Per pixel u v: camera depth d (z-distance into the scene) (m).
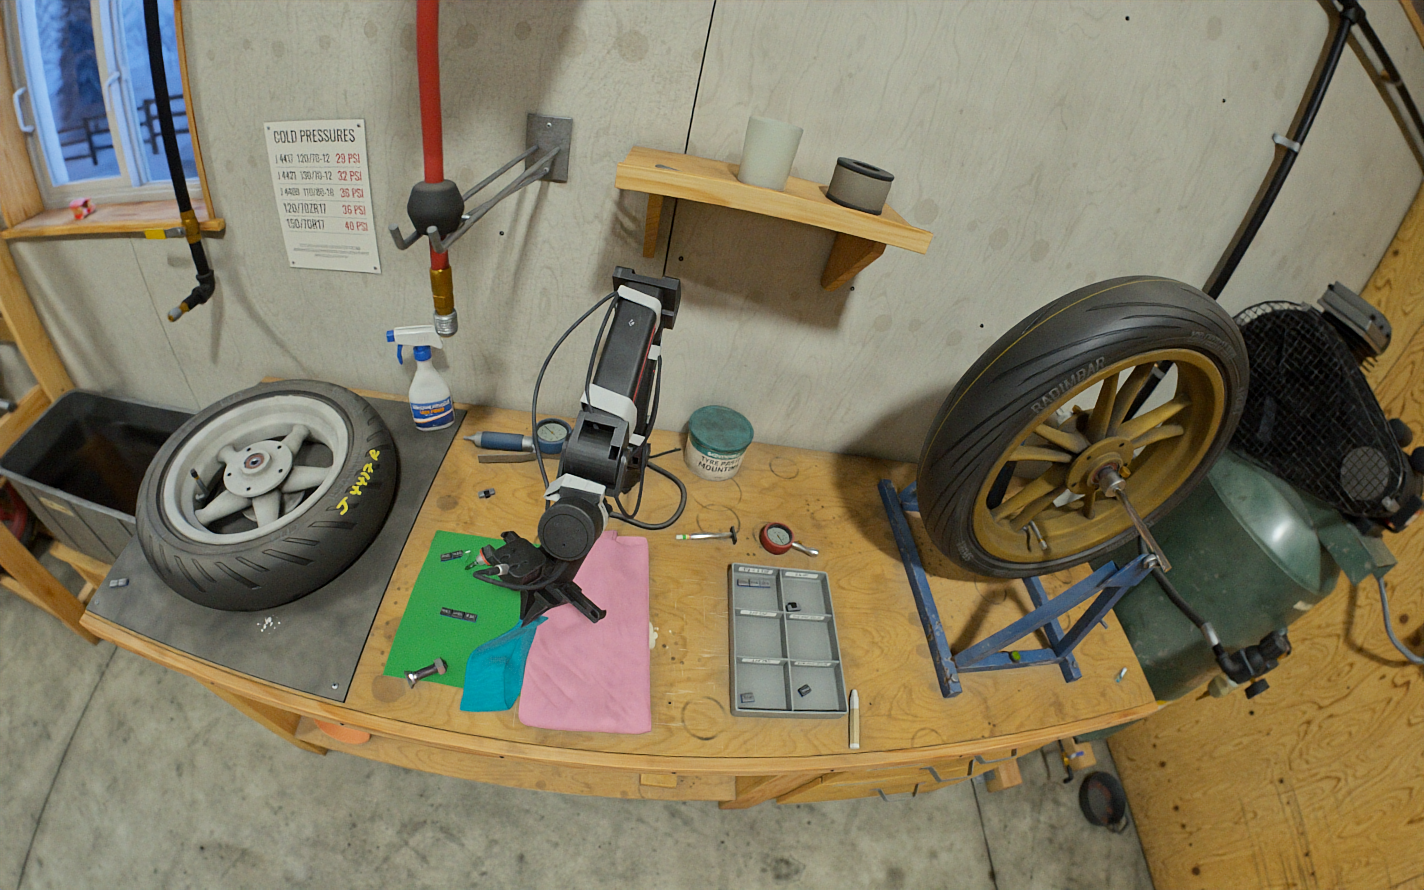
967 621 0.828
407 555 0.719
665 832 1.144
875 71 0.610
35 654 0.814
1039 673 0.758
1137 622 0.977
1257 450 0.768
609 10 0.554
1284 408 0.731
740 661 0.698
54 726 0.714
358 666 0.570
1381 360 0.696
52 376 0.812
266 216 0.700
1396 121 0.428
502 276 0.824
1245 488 0.763
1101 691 0.737
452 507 0.808
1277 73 0.479
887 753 0.627
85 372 0.877
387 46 0.551
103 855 0.563
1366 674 0.614
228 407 0.697
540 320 0.886
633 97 0.639
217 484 0.697
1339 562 0.559
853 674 0.720
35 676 0.770
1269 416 0.751
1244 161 0.610
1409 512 0.457
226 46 0.490
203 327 0.836
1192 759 1.088
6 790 0.482
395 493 0.792
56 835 0.510
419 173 0.690
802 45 0.590
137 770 0.783
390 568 0.688
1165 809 1.108
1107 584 0.562
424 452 0.875
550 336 0.910
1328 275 0.737
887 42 0.580
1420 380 0.574
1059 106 0.614
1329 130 0.512
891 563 0.905
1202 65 0.515
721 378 0.984
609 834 1.113
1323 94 0.437
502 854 1.010
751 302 0.873
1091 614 0.660
